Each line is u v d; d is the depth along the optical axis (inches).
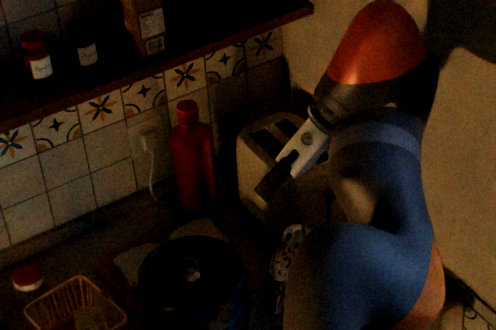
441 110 74.83
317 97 66.00
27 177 84.60
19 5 76.31
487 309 79.12
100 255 87.10
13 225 86.38
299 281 53.68
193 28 80.81
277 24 81.54
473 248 78.08
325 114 65.83
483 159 72.69
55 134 83.91
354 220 59.18
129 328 81.51
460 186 76.42
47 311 81.00
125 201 91.26
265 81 93.37
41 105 73.96
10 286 85.94
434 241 57.55
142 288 73.42
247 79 92.08
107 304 83.66
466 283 80.82
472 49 69.11
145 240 88.18
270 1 83.27
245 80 92.03
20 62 78.47
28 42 73.45
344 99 64.69
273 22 81.21
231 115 93.29
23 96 74.96
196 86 89.29
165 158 91.63
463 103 72.22
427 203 81.28
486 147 71.86
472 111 71.68
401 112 60.07
